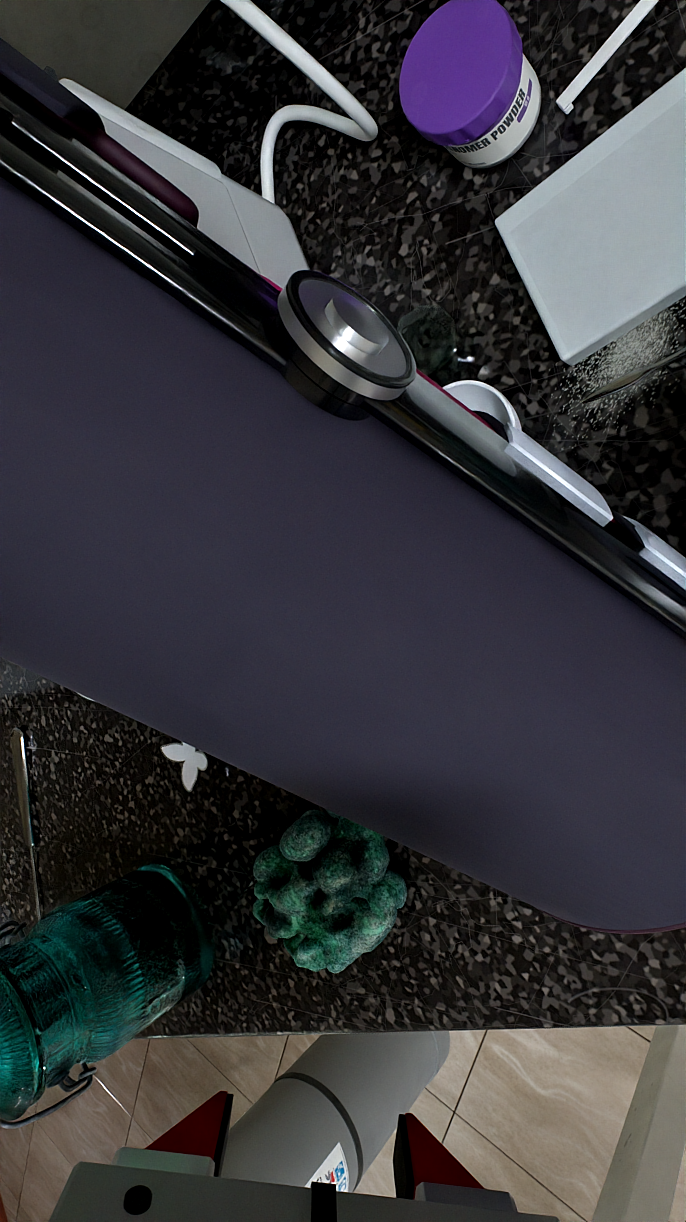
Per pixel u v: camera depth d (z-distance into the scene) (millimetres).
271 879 400
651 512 306
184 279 140
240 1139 1089
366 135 344
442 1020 390
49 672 173
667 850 202
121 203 145
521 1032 1334
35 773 594
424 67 298
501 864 207
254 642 158
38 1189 2395
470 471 161
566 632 181
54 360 134
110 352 138
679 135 274
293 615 157
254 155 408
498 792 185
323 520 155
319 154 383
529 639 176
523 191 324
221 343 150
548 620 179
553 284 306
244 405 149
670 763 194
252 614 155
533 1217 166
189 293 140
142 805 519
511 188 327
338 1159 1115
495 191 331
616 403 310
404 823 198
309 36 366
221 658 159
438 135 300
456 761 179
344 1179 1115
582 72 300
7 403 132
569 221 300
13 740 597
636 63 293
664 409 300
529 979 359
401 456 167
